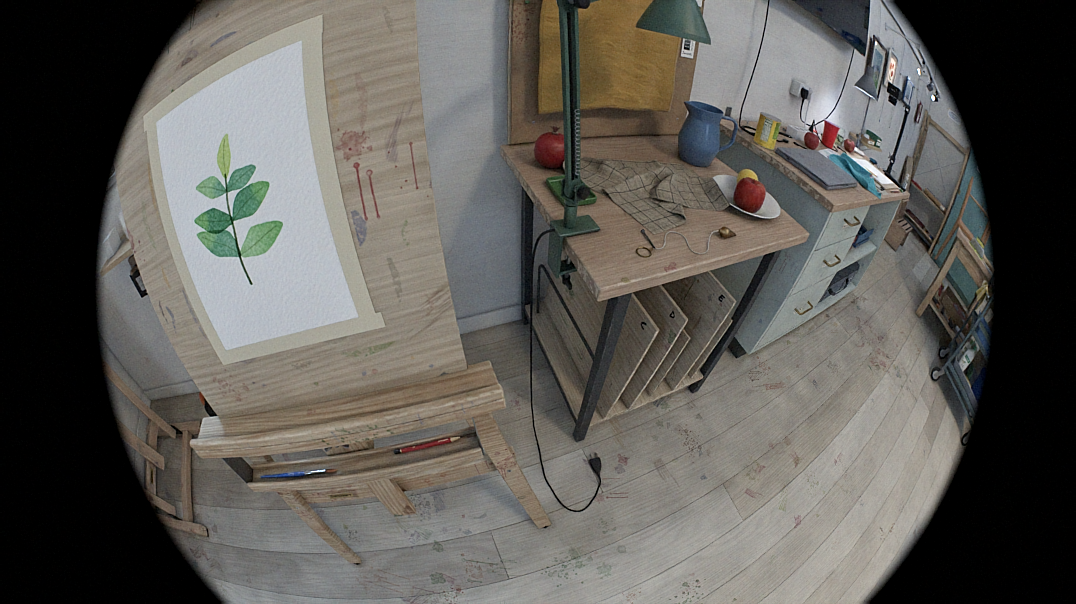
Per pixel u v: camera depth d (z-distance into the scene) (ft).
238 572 1.688
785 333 4.323
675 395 4.005
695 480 3.233
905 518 1.998
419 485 1.985
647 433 3.662
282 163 0.790
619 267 1.855
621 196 2.359
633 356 2.819
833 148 3.849
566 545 2.782
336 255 1.000
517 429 3.671
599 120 3.018
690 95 3.333
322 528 1.848
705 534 2.772
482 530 2.854
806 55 3.248
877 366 4.133
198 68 0.472
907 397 3.560
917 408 3.338
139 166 0.471
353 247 1.010
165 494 1.834
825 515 2.607
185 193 0.647
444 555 2.619
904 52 3.438
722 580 2.346
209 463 2.590
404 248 1.081
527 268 4.036
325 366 1.172
